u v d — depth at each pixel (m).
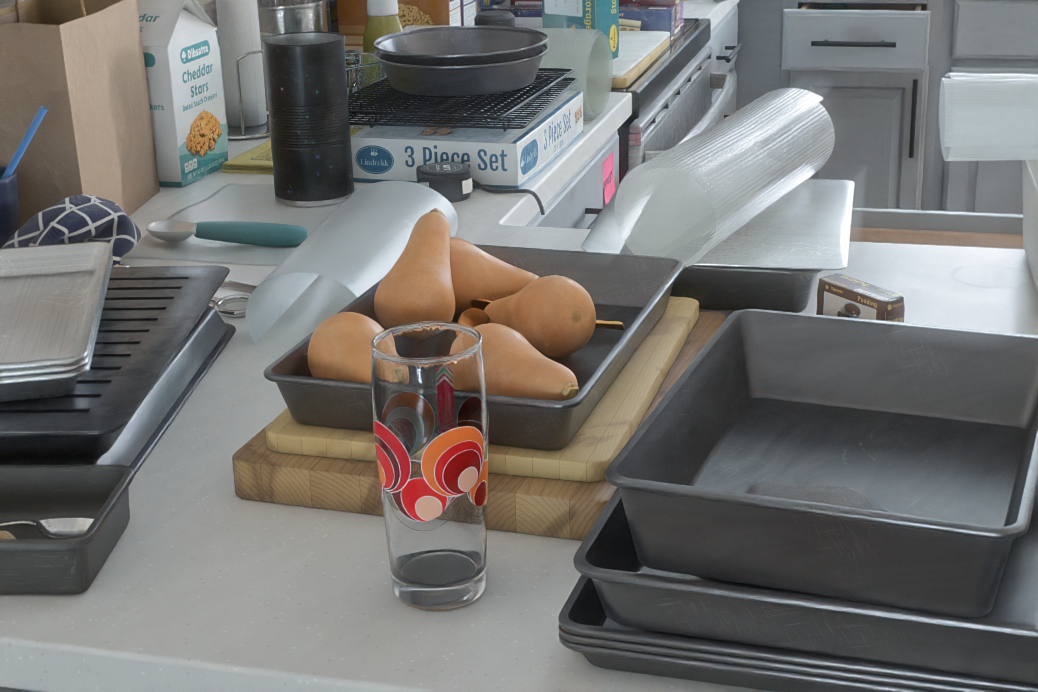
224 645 1.023
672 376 1.350
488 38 2.333
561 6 2.748
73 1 2.008
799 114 1.685
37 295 1.462
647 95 2.702
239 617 1.056
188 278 1.543
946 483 1.024
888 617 0.880
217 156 2.200
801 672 0.925
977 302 1.603
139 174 2.036
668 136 2.897
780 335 1.158
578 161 2.294
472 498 1.034
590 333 1.331
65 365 1.235
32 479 1.181
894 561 0.865
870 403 1.142
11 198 1.787
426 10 2.699
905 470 1.044
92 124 1.875
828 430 1.108
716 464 1.061
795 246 1.555
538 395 1.173
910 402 1.132
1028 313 1.568
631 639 0.950
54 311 1.417
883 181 4.006
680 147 1.523
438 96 2.169
